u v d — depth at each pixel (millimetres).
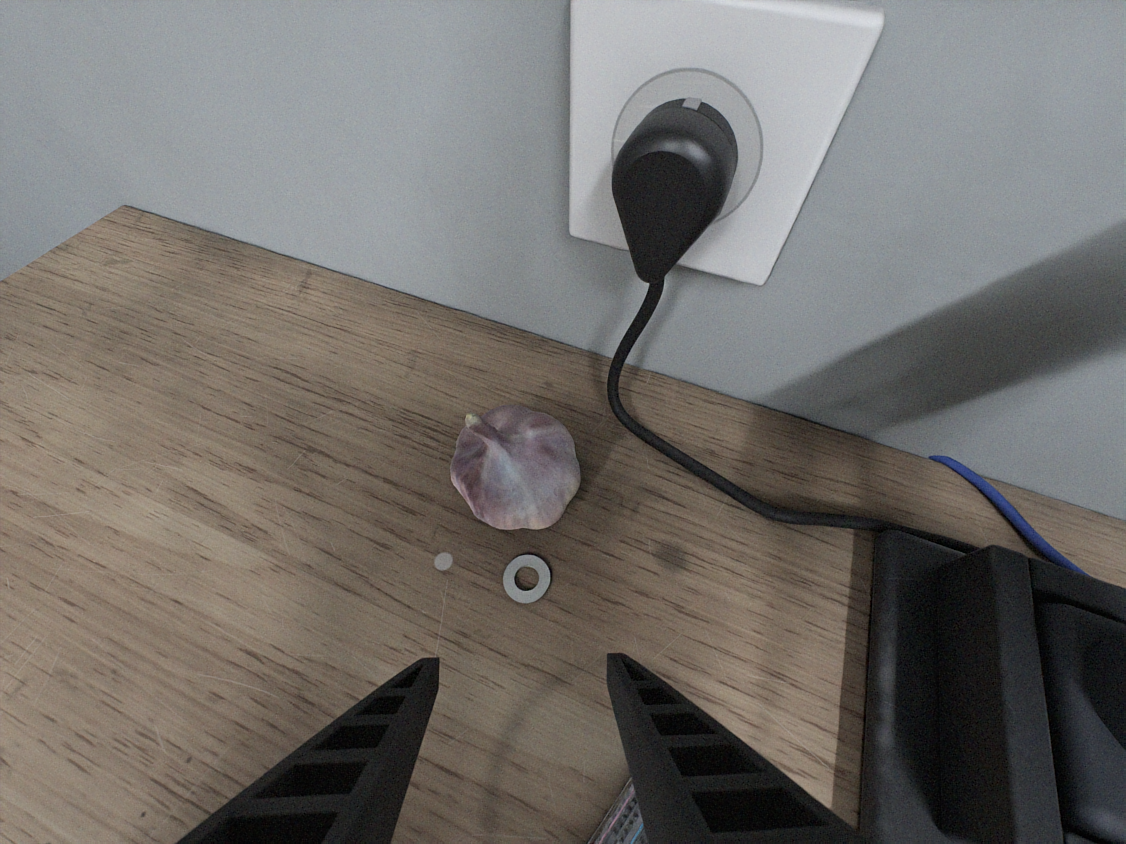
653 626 187
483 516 186
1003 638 144
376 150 215
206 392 247
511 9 150
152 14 203
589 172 170
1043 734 131
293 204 268
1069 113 120
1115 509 215
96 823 152
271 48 194
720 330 221
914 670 166
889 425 228
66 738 165
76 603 189
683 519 212
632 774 89
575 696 174
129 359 258
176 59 217
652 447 232
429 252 256
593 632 186
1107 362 165
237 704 171
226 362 258
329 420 238
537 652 182
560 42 152
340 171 234
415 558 201
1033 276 153
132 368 255
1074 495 218
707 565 201
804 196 150
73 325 271
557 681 176
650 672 108
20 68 265
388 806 74
